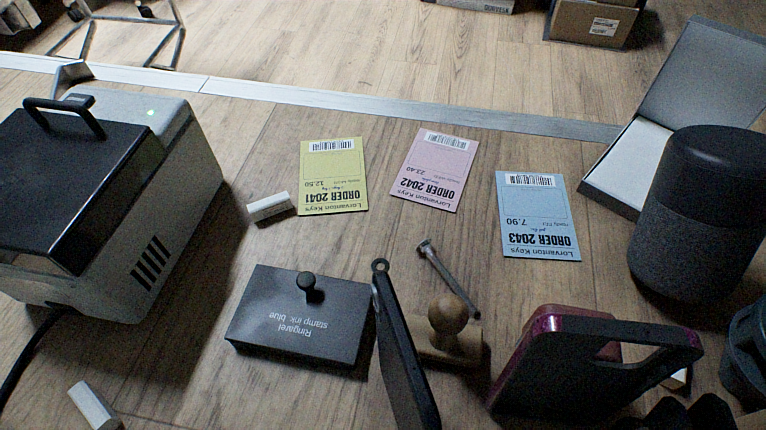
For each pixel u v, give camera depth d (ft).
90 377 1.104
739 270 1.043
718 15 7.063
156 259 1.182
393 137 1.618
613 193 1.364
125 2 7.614
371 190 1.464
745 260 1.027
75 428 1.033
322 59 6.494
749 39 1.207
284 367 1.111
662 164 1.062
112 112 1.188
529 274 1.262
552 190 1.442
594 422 0.979
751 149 0.959
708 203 0.968
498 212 1.400
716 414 0.686
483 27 6.957
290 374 1.101
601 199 1.396
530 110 5.726
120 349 1.147
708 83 1.373
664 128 1.529
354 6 7.416
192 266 1.296
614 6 6.059
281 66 6.402
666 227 1.060
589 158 1.538
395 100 1.747
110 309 1.075
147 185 1.107
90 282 0.975
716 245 1.001
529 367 0.847
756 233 0.979
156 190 1.142
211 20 7.211
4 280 1.054
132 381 1.096
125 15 7.348
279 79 6.213
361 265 1.289
